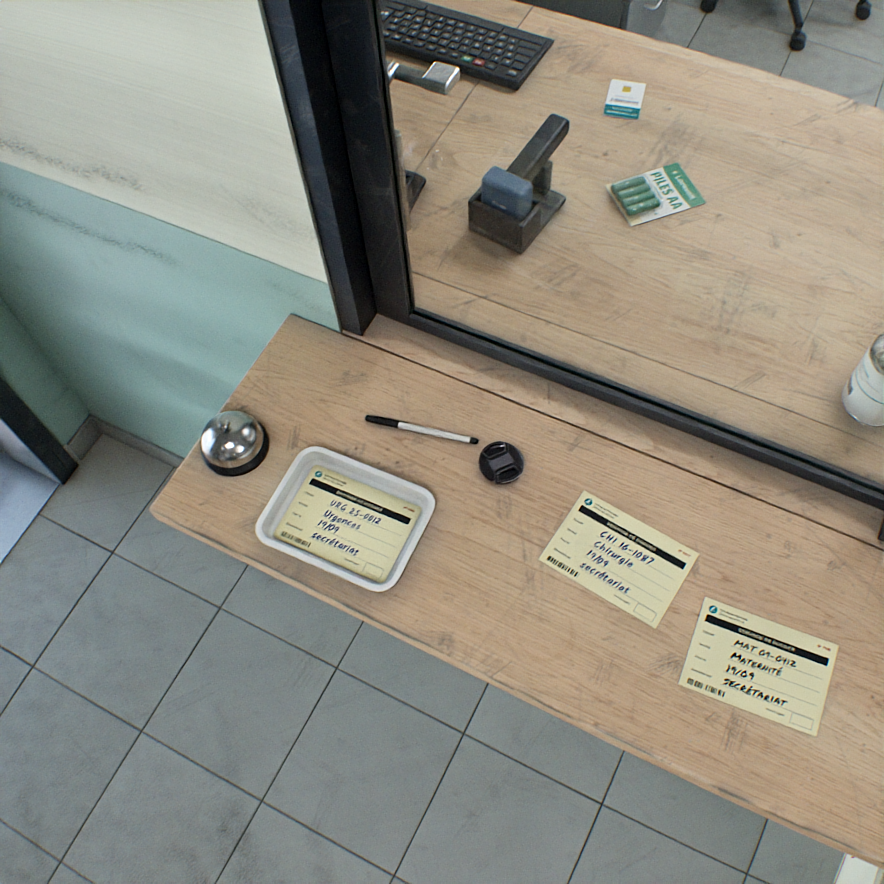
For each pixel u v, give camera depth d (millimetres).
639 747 912
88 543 2072
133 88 942
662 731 918
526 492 1055
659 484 1050
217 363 1483
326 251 1042
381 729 1833
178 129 969
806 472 1023
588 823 1725
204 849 1742
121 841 1757
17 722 1882
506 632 977
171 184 1073
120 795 1800
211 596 1992
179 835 1757
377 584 1004
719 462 1058
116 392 1894
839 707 917
